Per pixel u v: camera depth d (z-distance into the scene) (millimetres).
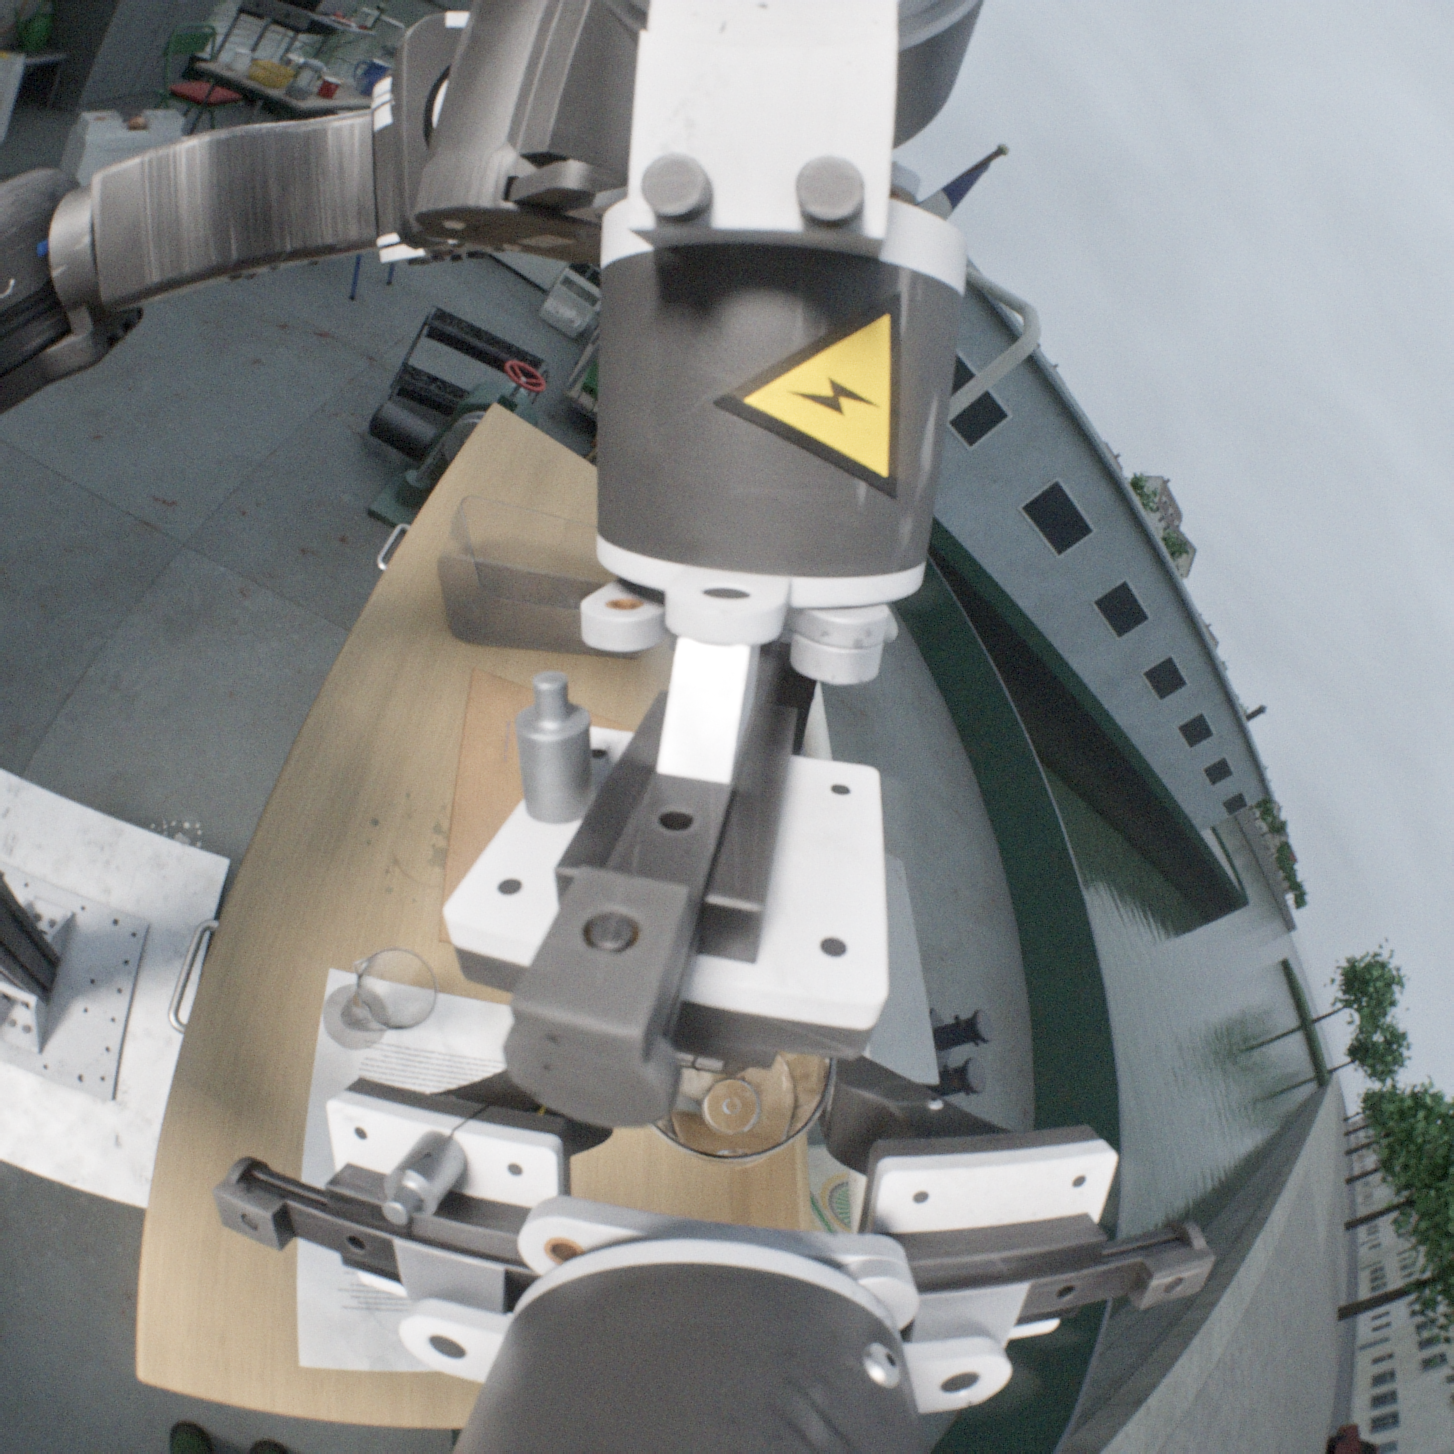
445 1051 439
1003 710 3950
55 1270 415
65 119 1232
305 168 169
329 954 419
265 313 1793
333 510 1641
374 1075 393
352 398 1913
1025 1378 1289
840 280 65
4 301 114
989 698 4051
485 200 103
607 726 748
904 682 3944
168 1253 225
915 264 66
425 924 486
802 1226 453
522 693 684
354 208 191
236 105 1565
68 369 158
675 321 71
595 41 83
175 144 124
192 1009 329
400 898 482
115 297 147
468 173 100
